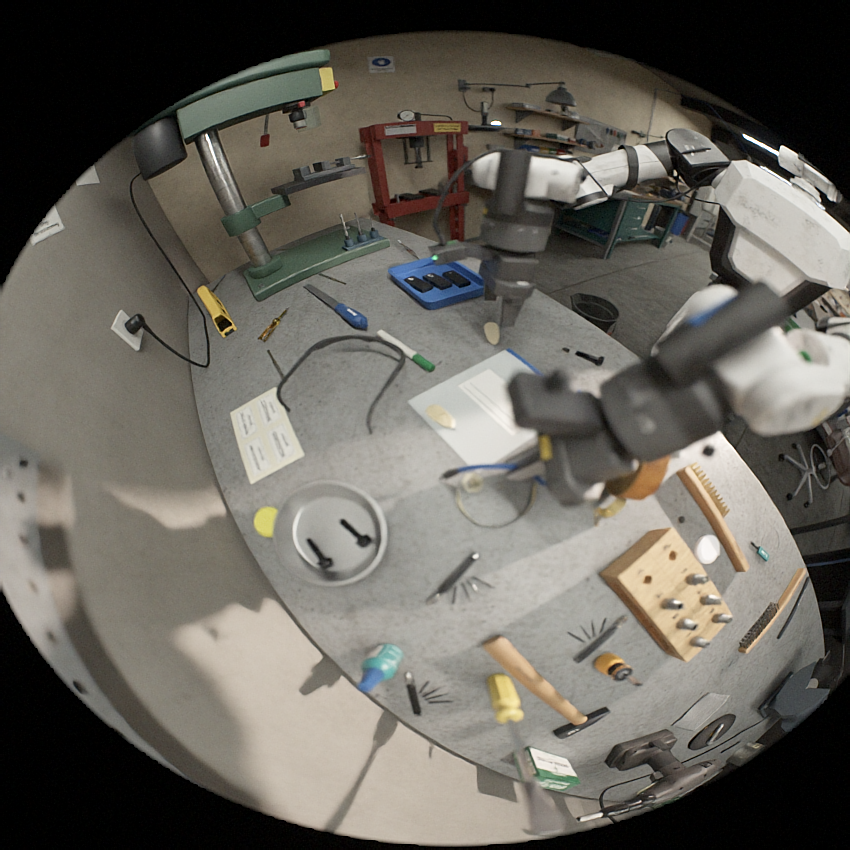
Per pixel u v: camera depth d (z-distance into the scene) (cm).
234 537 33.9
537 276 197.7
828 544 87.7
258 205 39.1
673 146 13.6
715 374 13.8
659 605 25.0
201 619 16.7
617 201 156.5
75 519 9.3
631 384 17.9
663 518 34.7
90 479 13.3
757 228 15.6
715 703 15.6
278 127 43.4
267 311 56.3
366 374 46.2
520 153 15.5
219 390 46.4
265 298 58.9
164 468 27.6
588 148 126.8
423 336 49.6
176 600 15.7
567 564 33.0
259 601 27.6
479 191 157.0
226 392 46.1
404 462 39.5
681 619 23.4
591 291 190.6
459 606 31.1
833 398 7.8
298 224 119.1
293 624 29.2
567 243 231.9
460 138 82.6
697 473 36.1
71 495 9.9
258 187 79.0
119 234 20.4
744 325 9.7
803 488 113.9
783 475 120.4
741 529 32.4
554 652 27.5
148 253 39.1
